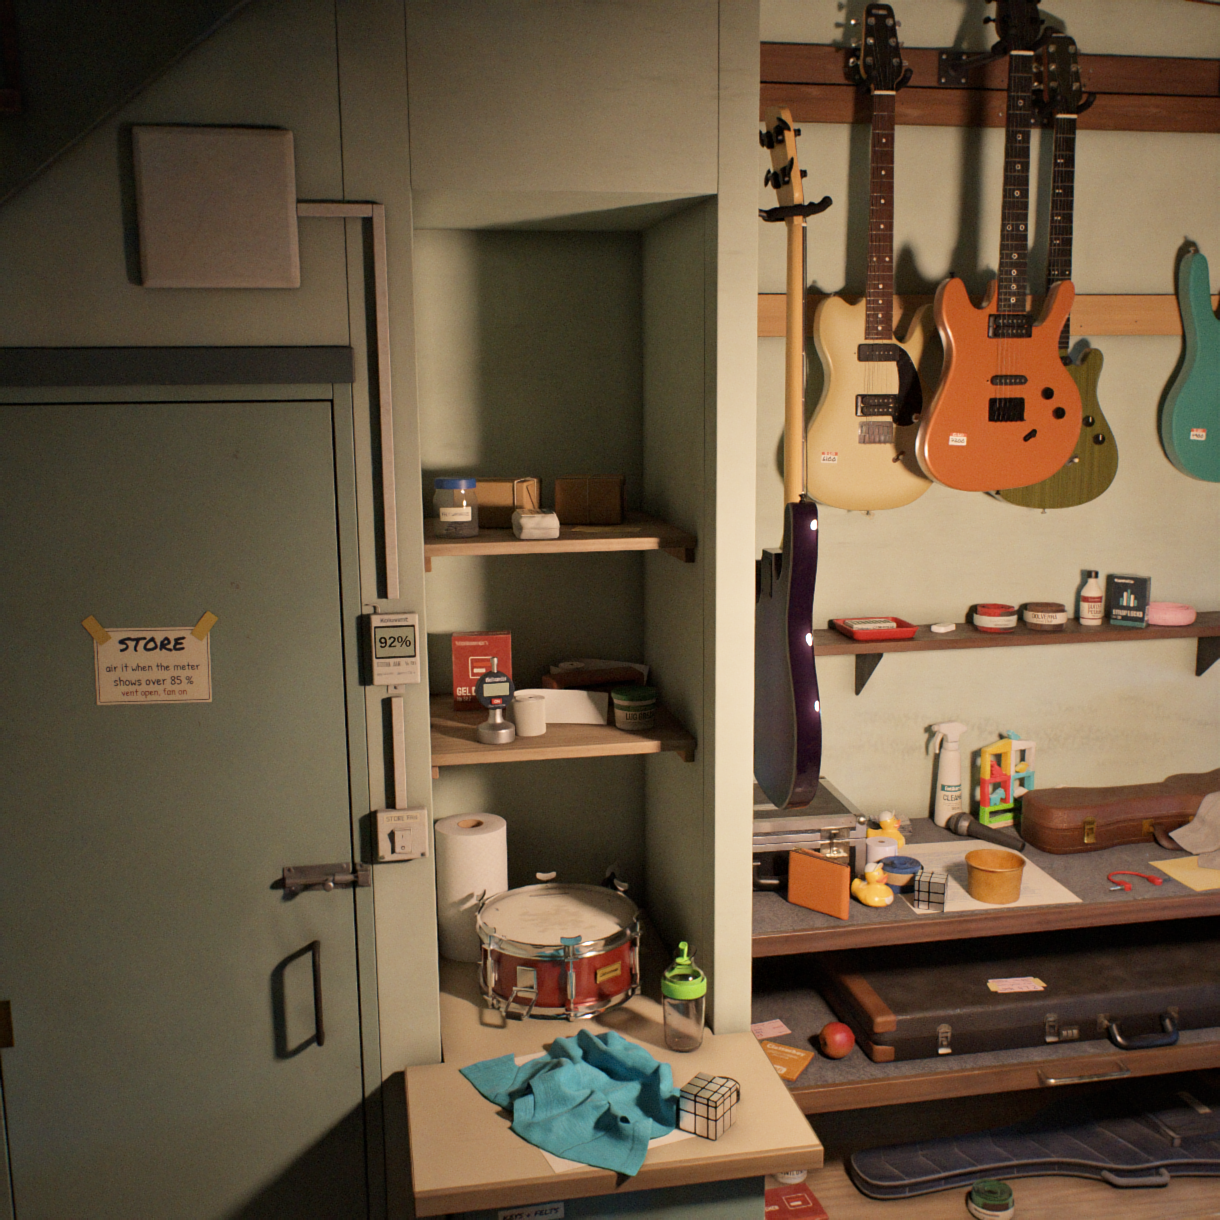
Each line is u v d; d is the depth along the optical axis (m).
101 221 1.706
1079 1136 2.907
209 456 1.778
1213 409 2.866
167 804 1.846
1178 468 2.909
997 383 2.560
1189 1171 2.839
